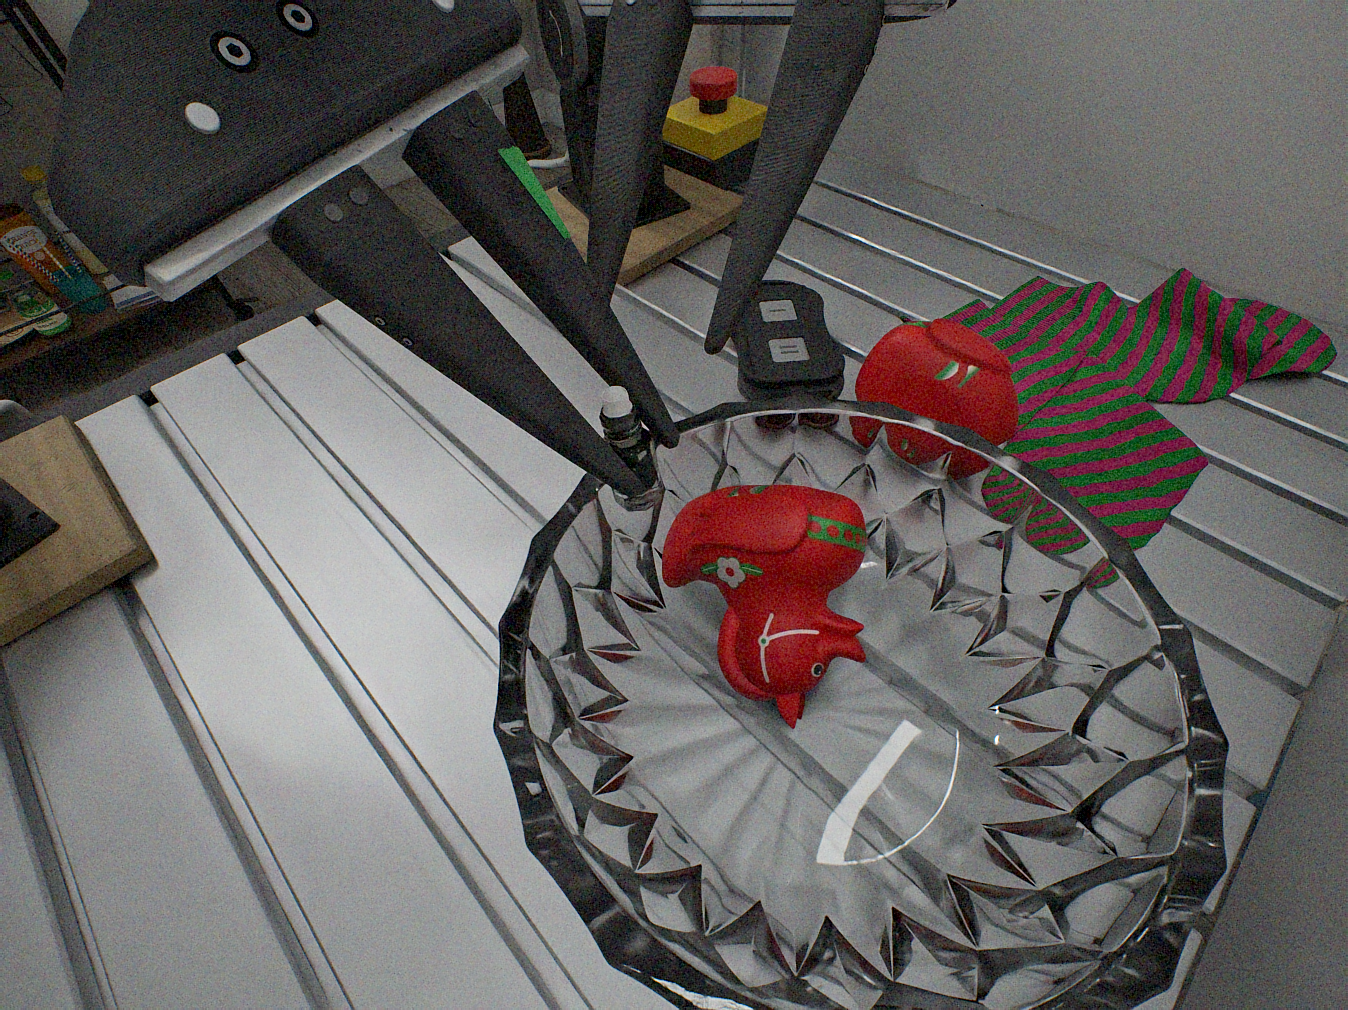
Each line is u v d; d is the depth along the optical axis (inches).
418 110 6.50
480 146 6.72
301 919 9.52
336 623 12.05
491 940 8.88
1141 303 16.91
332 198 5.72
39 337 60.24
